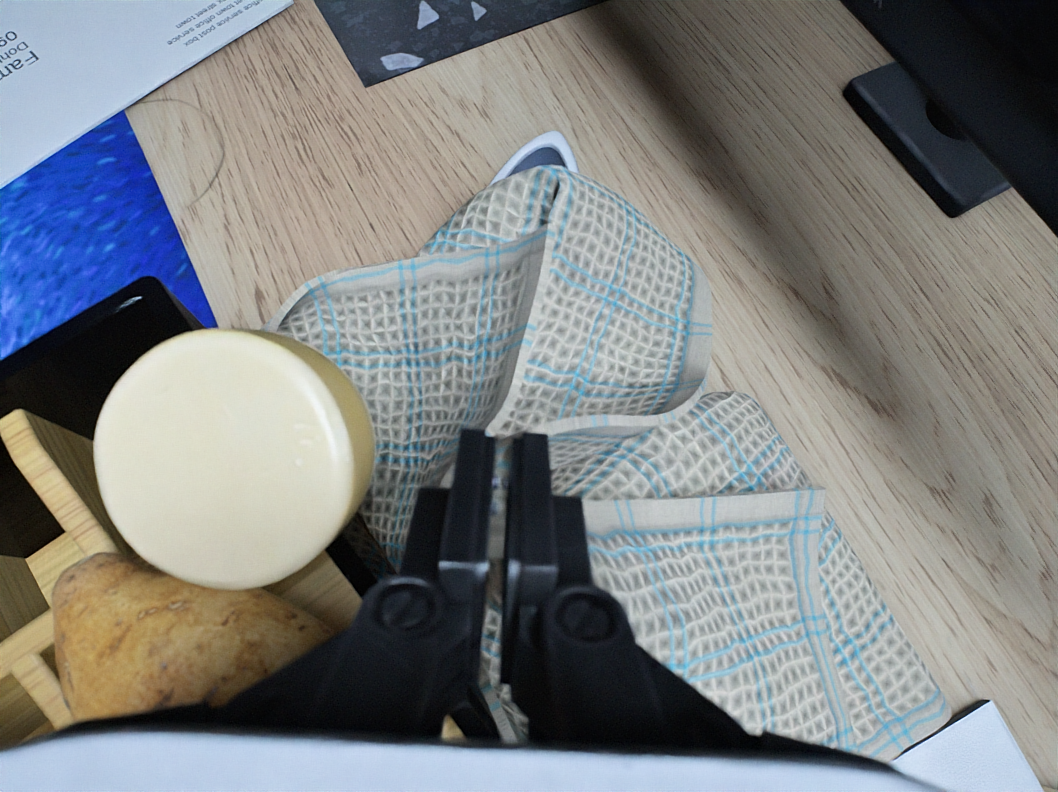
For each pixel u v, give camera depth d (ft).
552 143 0.825
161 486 0.441
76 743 0.168
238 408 0.434
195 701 0.405
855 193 1.001
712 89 1.059
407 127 1.000
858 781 0.175
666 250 0.809
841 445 0.857
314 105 1.007
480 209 0.734
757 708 0.580
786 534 0.666
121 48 1.014
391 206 0.949
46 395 0.529
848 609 0.710
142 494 0.443
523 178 0.714
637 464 0.647
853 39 1.118
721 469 0.691
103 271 0.887
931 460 0.856
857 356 0.903
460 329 0.703
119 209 0.921
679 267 0.817
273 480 0.439
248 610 0.456
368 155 0.979
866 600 0.722
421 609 0.281
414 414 0.749
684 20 1.111
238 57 1.034
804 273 0.945
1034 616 0.791
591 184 0.727
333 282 0.744
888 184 1.011
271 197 0.945
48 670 0.500
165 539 0.446
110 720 0.246
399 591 0.295
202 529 0.444
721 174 0.999
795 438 0.857
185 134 0.977
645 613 0.507
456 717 0.542
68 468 0.533
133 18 1.037
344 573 0.530
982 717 0.733
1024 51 0.438
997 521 0.831
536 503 0.338
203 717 0.251
